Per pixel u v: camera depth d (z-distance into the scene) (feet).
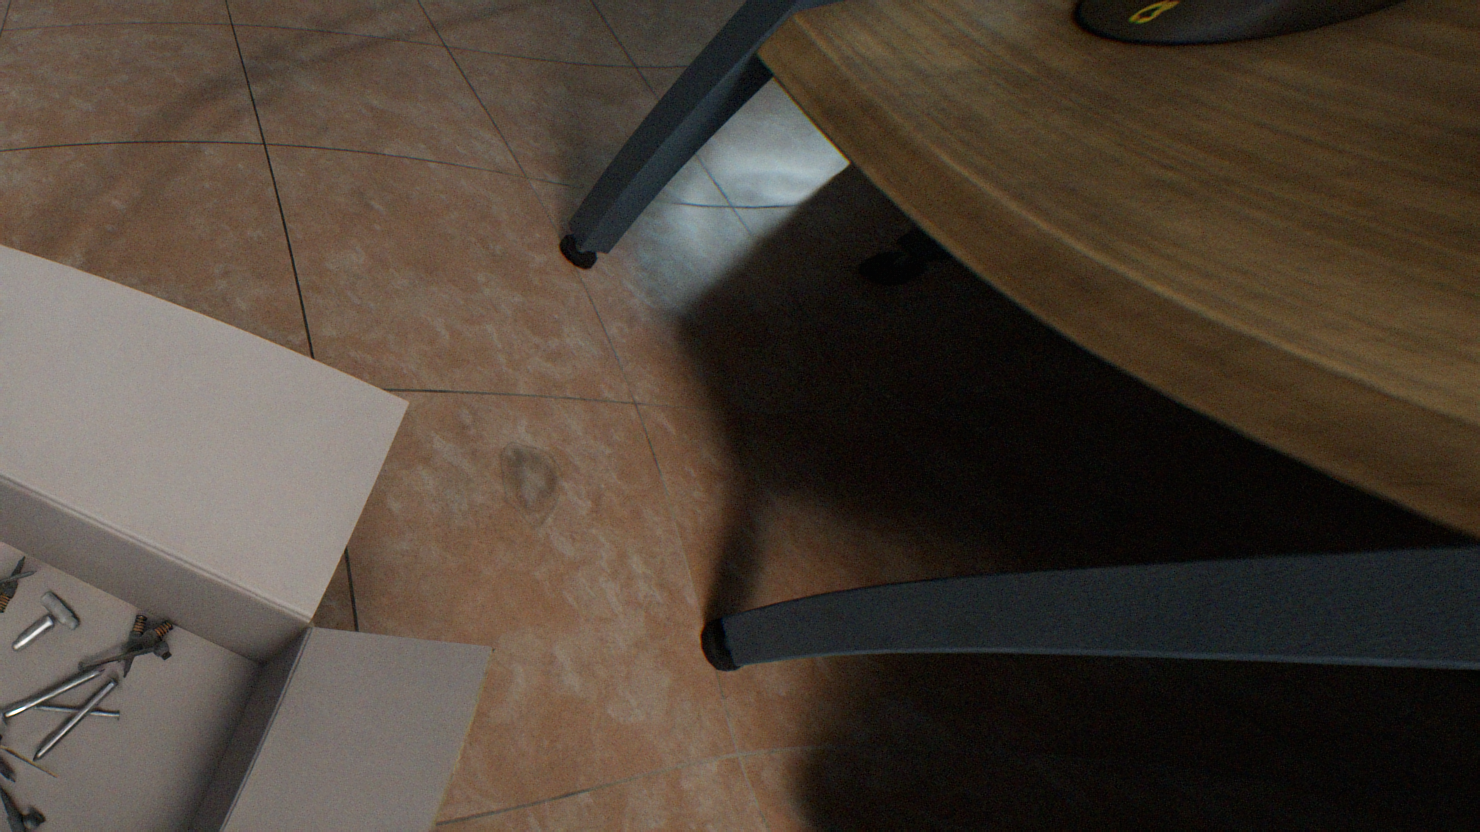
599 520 1.814
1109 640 1.023
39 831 1.411
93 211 2.172
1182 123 1.165
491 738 1.556
